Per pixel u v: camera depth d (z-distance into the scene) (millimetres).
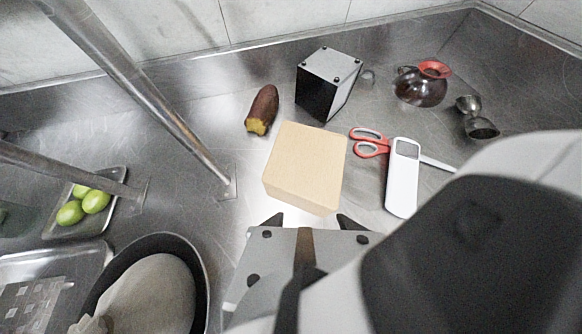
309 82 400
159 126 529
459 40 478
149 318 212
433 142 397
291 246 99
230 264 317
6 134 605
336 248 94
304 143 322
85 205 383
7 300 242
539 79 355
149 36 430
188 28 426
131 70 142
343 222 140
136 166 459
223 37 454
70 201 397
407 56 538
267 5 406
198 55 462
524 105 381
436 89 424
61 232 384
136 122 550
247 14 416
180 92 545
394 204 321
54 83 471
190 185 411
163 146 485
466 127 387
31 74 472
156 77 490
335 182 277
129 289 226
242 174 411
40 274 343
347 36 460
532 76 363
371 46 494
